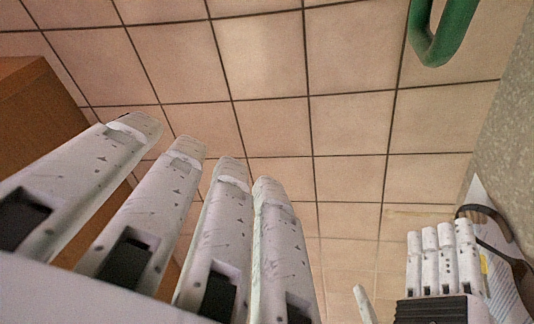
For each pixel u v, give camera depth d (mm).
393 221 552
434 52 162
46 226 61
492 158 389
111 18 385
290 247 95
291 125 447
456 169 461
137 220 72
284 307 74
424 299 326
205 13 364
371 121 426
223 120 458
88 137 88
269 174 518
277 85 409
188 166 106
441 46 157
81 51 419
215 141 487
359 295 427
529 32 325
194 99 441
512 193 353
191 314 52
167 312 51
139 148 99
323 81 397
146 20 380
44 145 426
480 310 294
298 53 378
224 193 100
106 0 373
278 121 446
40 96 424
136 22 383
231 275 77
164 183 88
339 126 438
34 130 414
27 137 406
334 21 351
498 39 346
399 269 641
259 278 87
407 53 364
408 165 467
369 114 420
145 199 79
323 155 476
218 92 428
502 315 392
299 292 81
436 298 317
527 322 345
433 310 313
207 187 561
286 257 90
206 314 65
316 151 473
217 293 69
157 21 379
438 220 534
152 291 62
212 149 499
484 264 417
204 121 464
